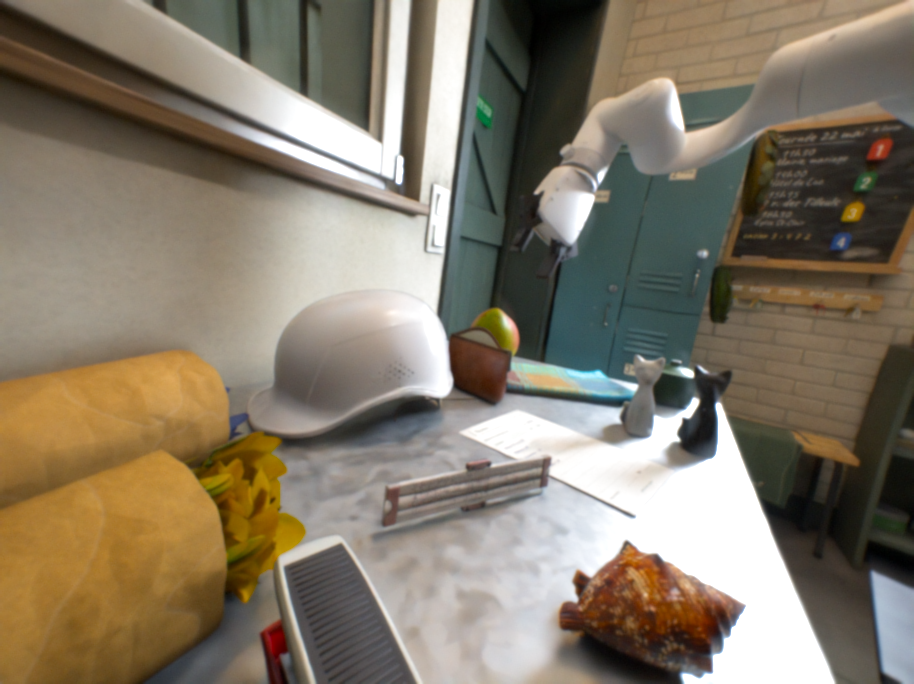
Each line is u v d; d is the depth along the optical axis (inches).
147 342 20.52
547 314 85.21
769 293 86.09
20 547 7.19
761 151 68.19
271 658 8.26
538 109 78.00
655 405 30.66
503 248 82.86
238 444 10.50
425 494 13.60
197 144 20.82
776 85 22.86
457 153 41.27
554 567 12.74
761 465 80.04
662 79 26.28
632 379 78.29
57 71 16.00
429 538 13.13
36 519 7.62
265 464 10.42
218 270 22.58
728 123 27.03
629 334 77.73
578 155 28.47
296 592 7.80
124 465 8.89
